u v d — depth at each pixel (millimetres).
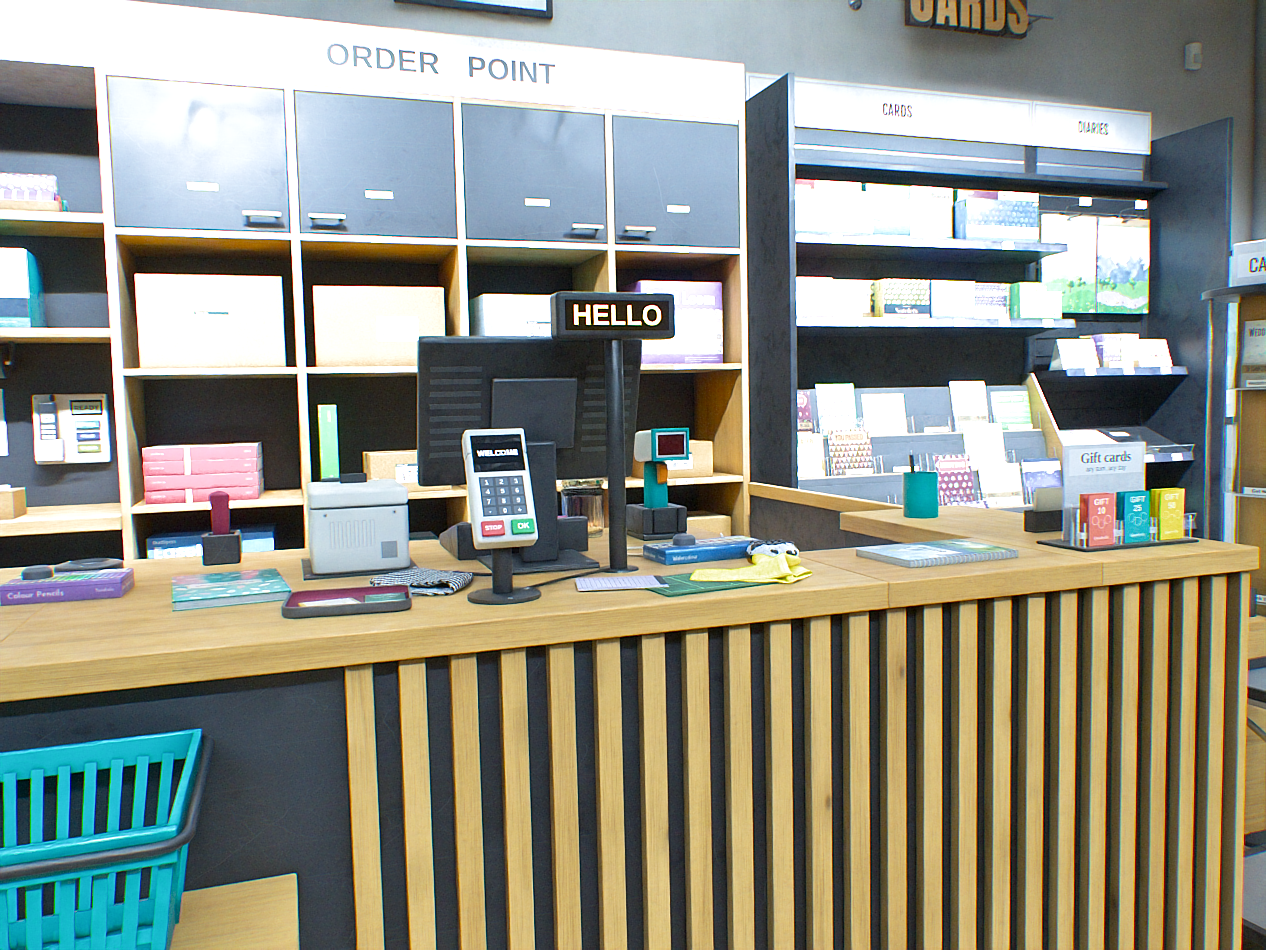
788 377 3366
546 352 1565
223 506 1677
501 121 2989
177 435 3122
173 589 1368
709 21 3669
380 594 1341
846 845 1419
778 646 1349
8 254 2721
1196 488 4145
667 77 3156
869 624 1421
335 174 2840
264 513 3223
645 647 1283
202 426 3145
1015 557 1557
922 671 1435
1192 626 1602
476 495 1298
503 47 2977
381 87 2867
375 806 1179
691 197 3210
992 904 1501
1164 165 4221
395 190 2898
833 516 2805
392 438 3344
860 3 3870
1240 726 1649
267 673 1113
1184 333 4166
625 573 1497
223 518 1678
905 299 3670
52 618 1259
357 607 1237
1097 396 4278
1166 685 1591
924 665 1432
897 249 3739
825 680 1377
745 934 1359
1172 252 4203
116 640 1130
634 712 1308
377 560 1541
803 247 3631
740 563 1564
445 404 1541
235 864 1151
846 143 3793
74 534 3042
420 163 2917
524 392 1566
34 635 1165
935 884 1462
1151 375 4223
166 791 1067
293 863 1173
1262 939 1907
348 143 2847
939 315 3723
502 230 3011
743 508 3343
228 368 2778
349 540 1524
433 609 1263
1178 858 1624
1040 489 1841
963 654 1453
